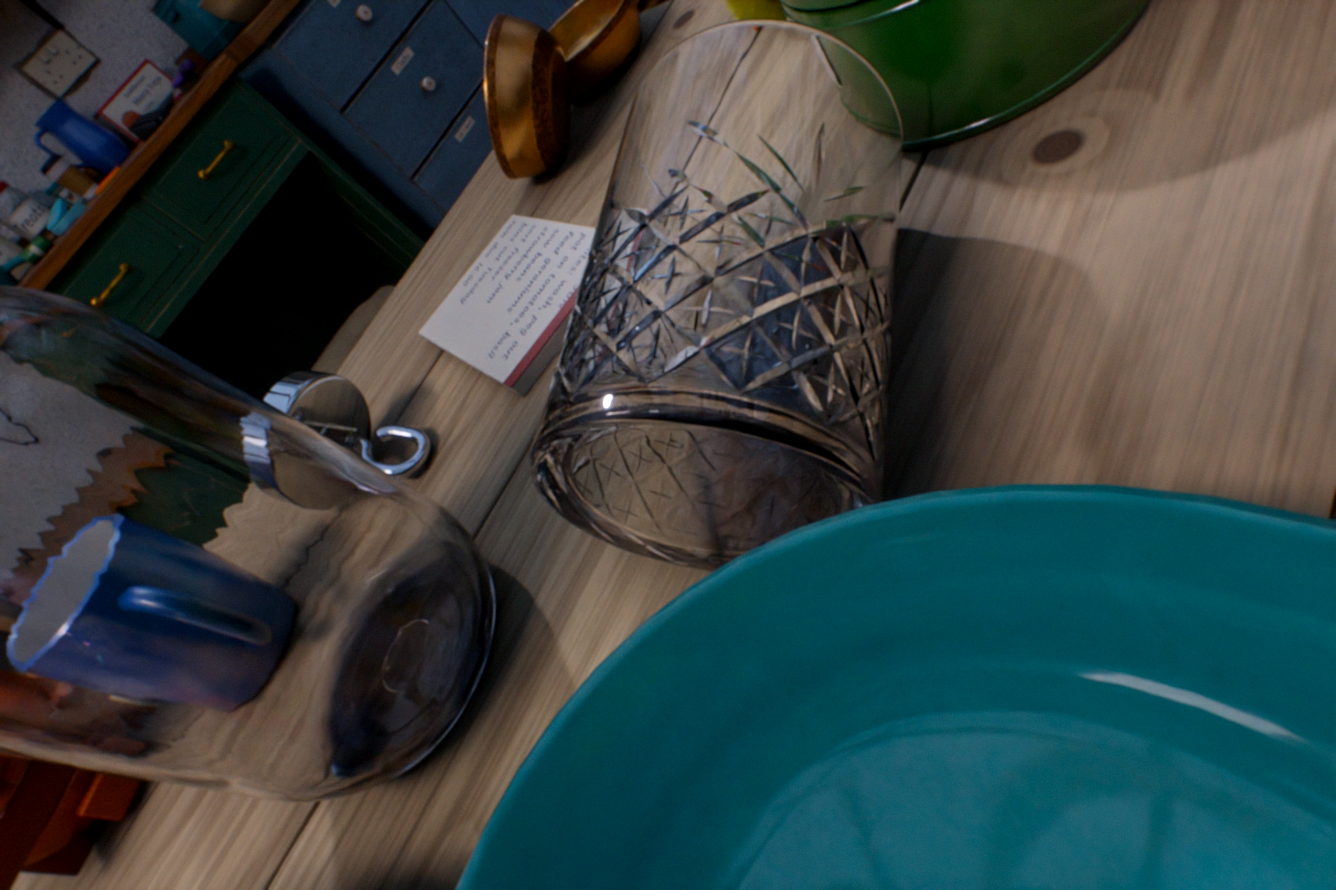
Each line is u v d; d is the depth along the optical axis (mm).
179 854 328
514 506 319
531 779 140
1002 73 249
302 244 2283
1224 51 226
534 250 425
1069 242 222
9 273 1563
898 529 124
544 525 299
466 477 355
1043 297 218
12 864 330
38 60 1783
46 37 1792
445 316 451
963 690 147
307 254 2294
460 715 269
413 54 1924
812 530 130
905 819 152
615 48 494
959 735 148
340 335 2305
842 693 155
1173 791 126
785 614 142
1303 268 179
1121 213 217
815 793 158
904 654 147
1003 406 206
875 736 155
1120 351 195
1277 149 199
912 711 152
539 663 260
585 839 147
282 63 1728
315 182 2016
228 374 2189
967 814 147
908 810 152
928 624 140
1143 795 129
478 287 445
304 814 292
